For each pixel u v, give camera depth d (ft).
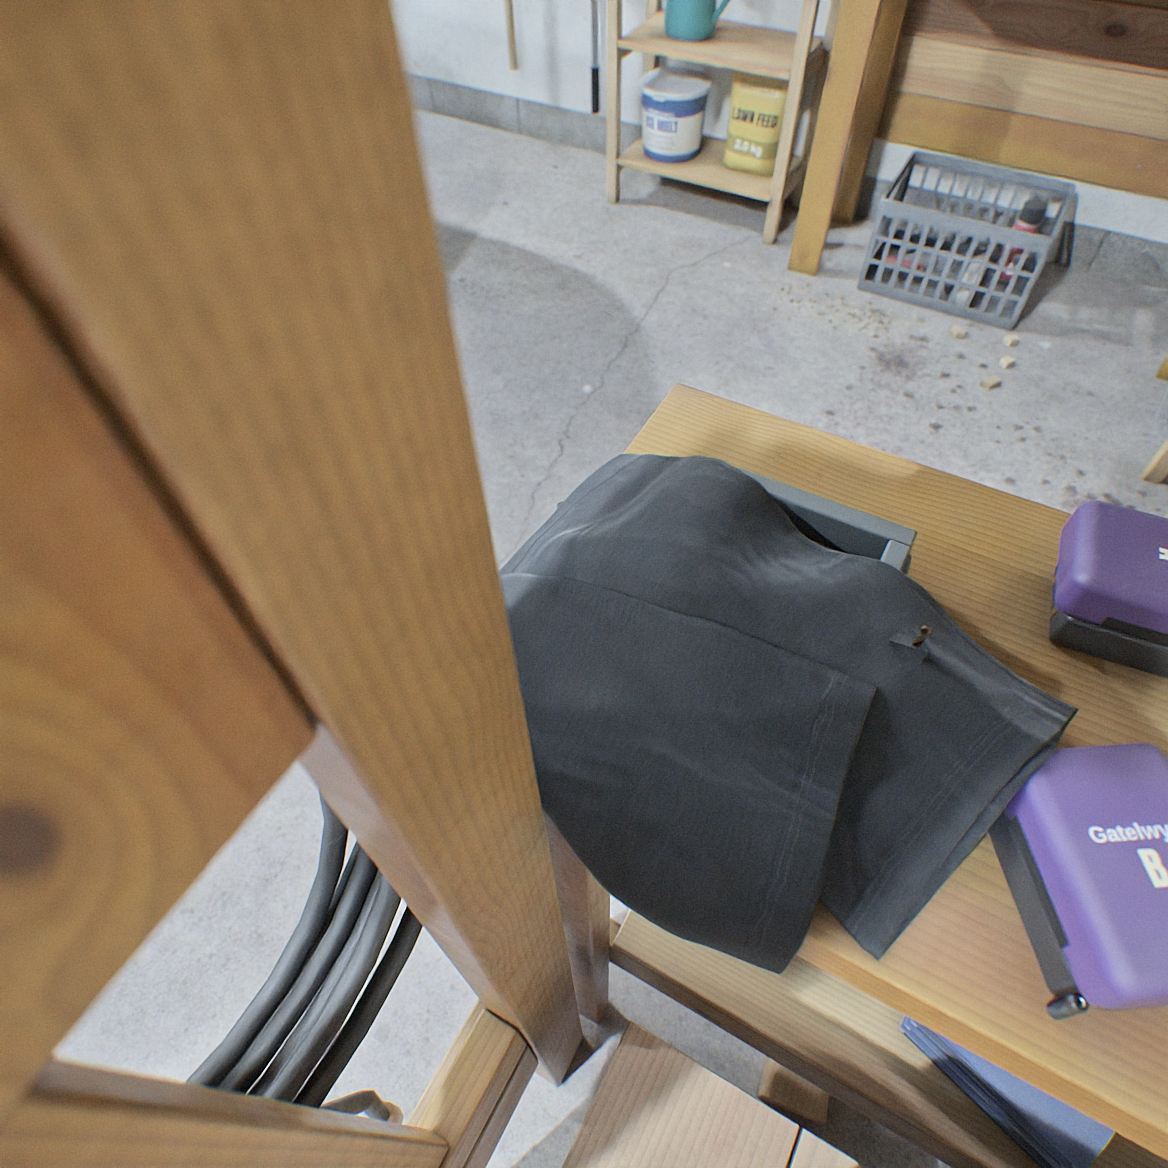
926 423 6.398
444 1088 1.998
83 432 0.365
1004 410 6.477
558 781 1.374
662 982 2.924
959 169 7.324
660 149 8.050
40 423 0.346
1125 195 7.083
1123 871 1.125
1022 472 6.043
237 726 0.550
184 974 3.997
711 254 7.985
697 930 1.333
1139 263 7.422
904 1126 2.639
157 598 0.442
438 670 0.773
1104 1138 2.276
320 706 0.614
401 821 0.836
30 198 0.297
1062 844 1.157
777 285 7.631
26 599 0.372
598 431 6.410
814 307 7.400
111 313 0.342
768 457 1.966
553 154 9.377
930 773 1.358
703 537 1.536
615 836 1.347
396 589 0.643
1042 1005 1.221
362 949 1.590
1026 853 1.229
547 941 1.901
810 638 1.417
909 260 7.620
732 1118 2.054
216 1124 0.772
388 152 0.449
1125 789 1.198
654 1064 2.130
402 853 0.919
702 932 1.332
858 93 6.395
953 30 6.799
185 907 4.196
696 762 1.415
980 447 6.218
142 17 0.307
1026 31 6.562
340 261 0.449
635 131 8.955
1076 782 1.207
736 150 7.858
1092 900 1.106
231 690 0.529
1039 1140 2.337
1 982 0.450
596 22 8.045
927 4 6.759
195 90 0.337
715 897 1.318
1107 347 6.957
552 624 1.603
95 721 0.437
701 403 2.095
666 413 2.073
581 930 2.338
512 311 7.447
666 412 2.076
